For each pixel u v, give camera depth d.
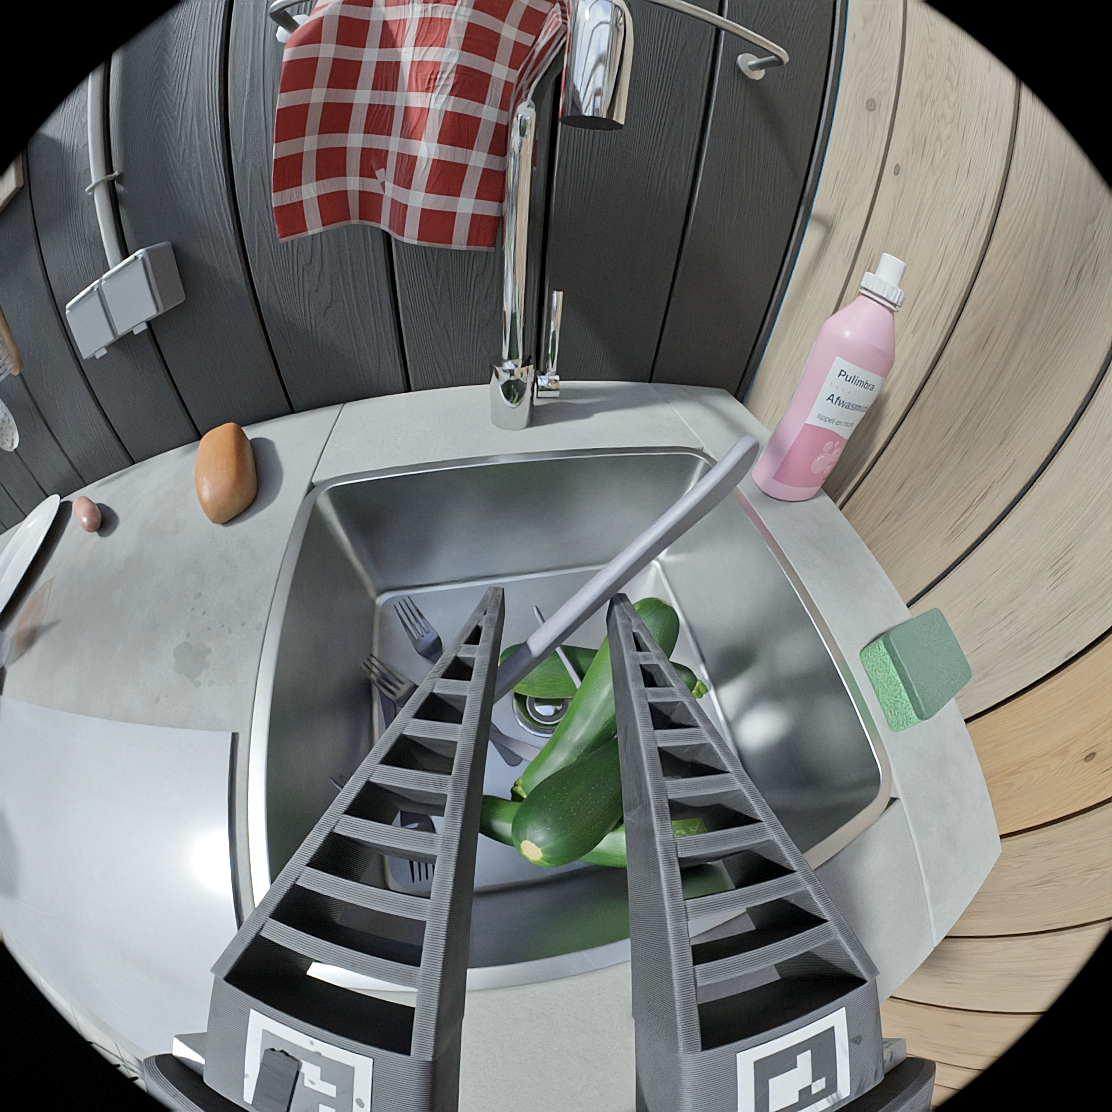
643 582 0.409
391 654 0.332
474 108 0.106
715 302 0.327
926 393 0.194
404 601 0.337
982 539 0.172
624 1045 0.060
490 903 0.178
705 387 0.415
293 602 0.193
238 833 0.102
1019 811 0.084
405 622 0.355
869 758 0.148
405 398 0.340
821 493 0.296
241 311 0.220
